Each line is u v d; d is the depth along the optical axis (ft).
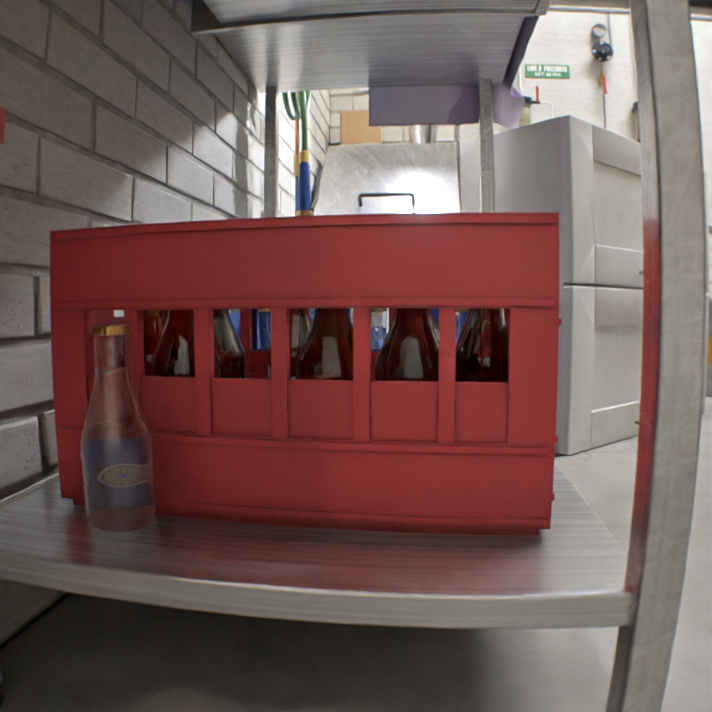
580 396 4.219
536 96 7.615
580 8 7.669
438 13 2.536
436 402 1.442
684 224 1.008
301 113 4.791
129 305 1.529
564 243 4.127
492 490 1.426
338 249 1.442
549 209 4.224
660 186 1.011
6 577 1.268
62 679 1.513
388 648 1.786
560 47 7.798
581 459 4.085
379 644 1.810
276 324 1.479
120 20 2.354
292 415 1.499
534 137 4.287
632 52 7.674
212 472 1.534
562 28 7.771
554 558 1.296
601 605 1.107
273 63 3.979
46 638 1.725
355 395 1.461
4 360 1.747
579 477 3.644
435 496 1.448
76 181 2.145
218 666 1.662
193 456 1.539
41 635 1.739
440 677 1.617
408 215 1.411
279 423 1.496
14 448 1.790
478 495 1.432
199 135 3.420
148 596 1.221
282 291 1.471
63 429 1.588
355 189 6.718
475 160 4.813
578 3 7.710
